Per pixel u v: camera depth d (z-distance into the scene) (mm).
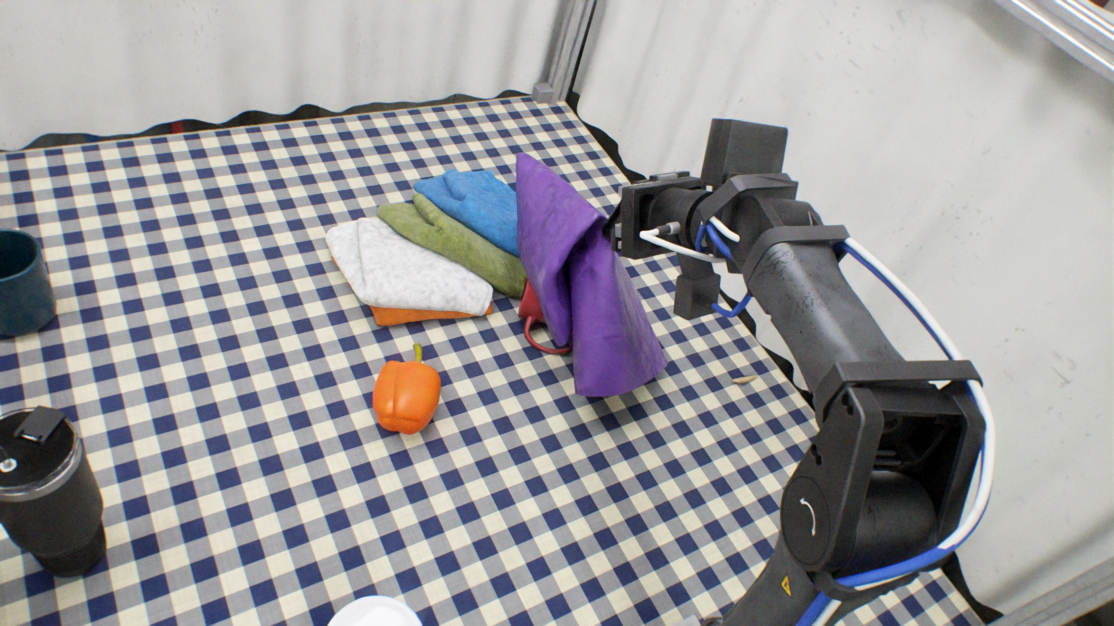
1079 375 783
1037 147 774
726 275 1192
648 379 955
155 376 878
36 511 607
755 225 629
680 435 1000
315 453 862
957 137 845
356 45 1205
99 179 1051
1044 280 800
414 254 1015
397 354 978
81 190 1031
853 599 508
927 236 889
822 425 479
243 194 1096
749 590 583
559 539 864
